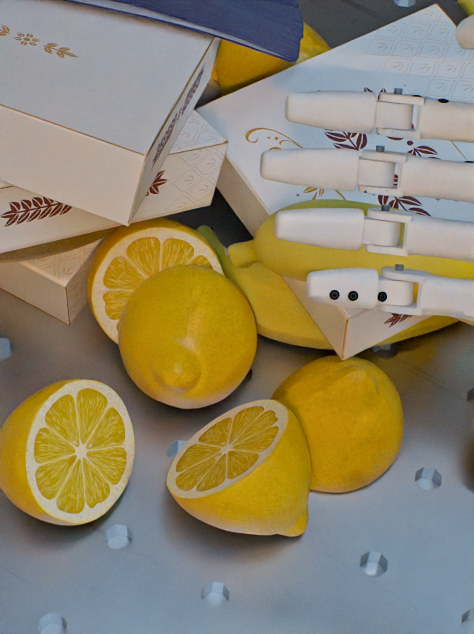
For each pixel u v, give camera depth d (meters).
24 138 0.657
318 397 0.746
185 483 0.731
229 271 0.793
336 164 0.559
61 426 0.720
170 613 0.730
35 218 0.696
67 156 0.658
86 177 0.661
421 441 0.780
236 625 0.728
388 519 0.758
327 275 0.565
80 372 0.793
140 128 0.664
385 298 0.569
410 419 0.786
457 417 0.787
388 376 0.798
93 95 0.674
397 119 0.558
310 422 0.748
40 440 0.712
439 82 0.800
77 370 0.793
